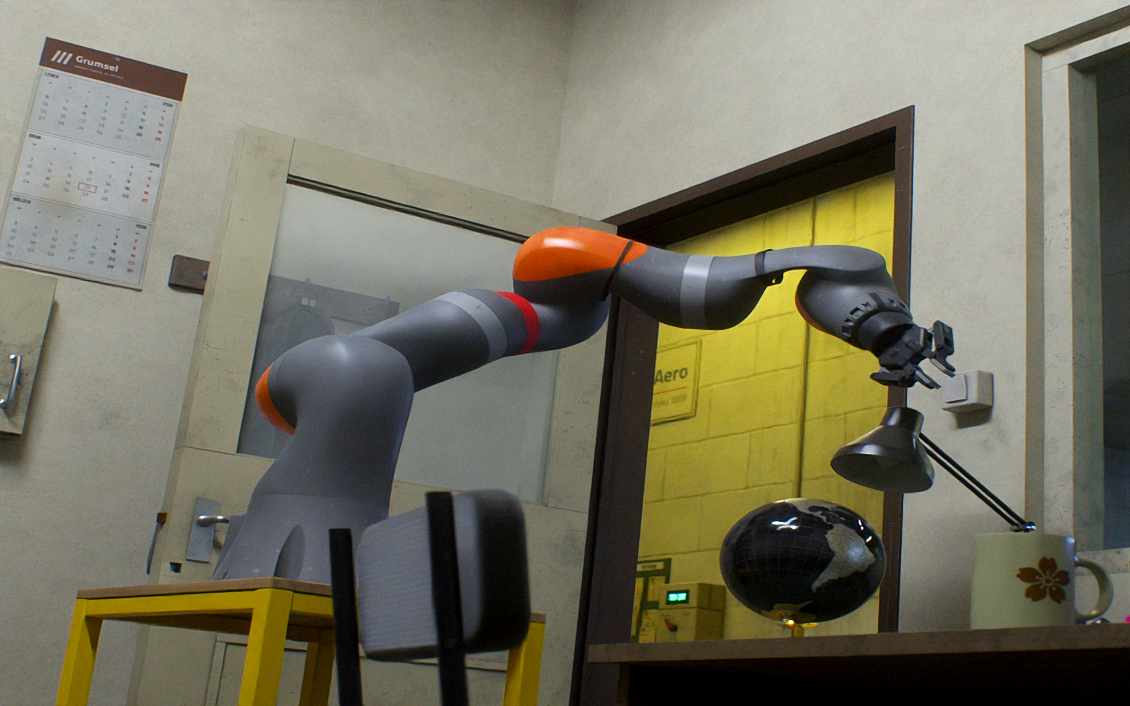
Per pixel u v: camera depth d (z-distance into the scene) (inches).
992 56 114.16
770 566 80.19
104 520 126.64
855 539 80.72
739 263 93.48
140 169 135.64
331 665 93.40
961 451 105.77
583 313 96.48
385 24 152.40
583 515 136.13
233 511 119.03
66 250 130.38
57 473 125.63
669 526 233.87
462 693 52.75
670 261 94.50
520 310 93.59
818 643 69.23
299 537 81.55
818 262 91.34
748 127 135.13
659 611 222.48
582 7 163.87
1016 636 60.93
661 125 145.79
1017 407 103.04
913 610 104.97
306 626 93.61
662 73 148.21
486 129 155.42
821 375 217.36
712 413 233.66
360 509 83.23
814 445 214.40
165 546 115.50
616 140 151.15
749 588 81.16
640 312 147.31
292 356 86.31
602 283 94.72
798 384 220.56
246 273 124.35
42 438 125.71
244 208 125.60
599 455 141.02
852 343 90.26
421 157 150.74
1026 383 103.12
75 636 84.80
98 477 127.26
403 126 150.56
